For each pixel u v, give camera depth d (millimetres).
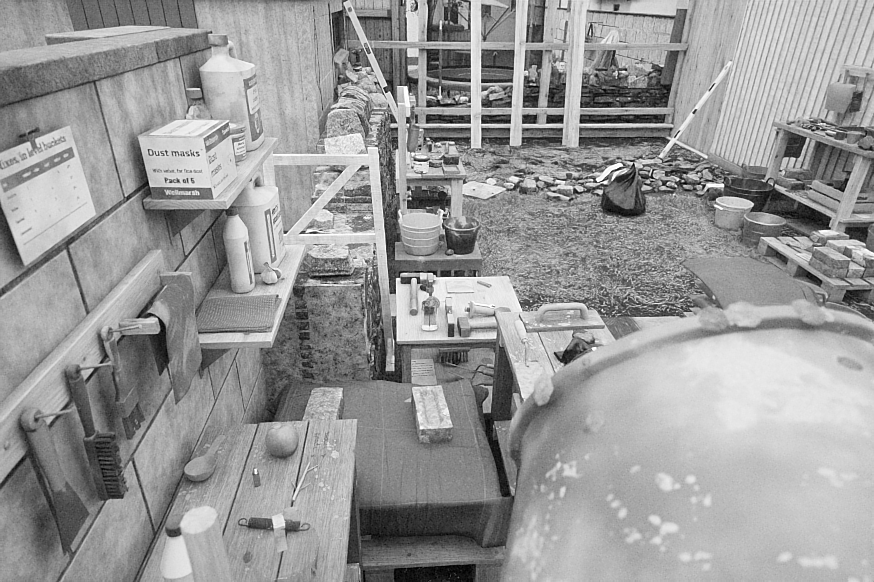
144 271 1142
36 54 918
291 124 4251
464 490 1716
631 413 464
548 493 482
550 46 7317
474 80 7240
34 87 842
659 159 6684
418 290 2606
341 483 1282
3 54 902
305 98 4176
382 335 3238
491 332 2289
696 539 358
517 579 463
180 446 1369
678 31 7495
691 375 463
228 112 1504
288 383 2102
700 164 6583
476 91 7247
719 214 4799
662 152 6915
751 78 6109
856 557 318
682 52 7521
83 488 959
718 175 6309
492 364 2769
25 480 816
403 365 2302
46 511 863
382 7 7667
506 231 4712
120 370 1003
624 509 403
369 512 1689
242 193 1589
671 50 7596
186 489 1262
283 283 1631
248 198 1589
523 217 4999
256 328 1397
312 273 2106
